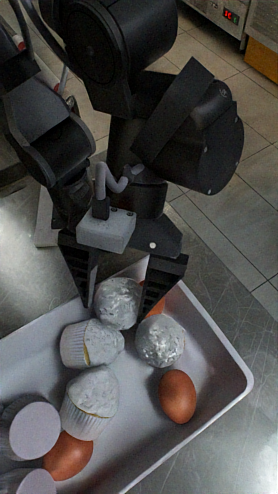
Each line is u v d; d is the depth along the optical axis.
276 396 0.400
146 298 0.337
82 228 0.232
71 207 0.481
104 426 0.348
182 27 2.461
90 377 0.346
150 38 0.213
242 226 1.577
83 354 0.366
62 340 0.378
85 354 0.366
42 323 0.392
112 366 0.411
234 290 0.469
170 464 0.368
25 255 0.505
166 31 0.221
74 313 0.412
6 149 0.620
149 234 0.296
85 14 0.198
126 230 0.236
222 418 0.389
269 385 0.406
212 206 1.641
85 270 0.339
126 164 0.262
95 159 0.603
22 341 0.391
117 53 0.202
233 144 0.243
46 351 0.419
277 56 2.004
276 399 0.398
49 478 0.329
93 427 0.337
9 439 0.312
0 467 0.362
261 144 1.846
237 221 1.592
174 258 0.318
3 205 0.554
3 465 0.362
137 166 0.265
